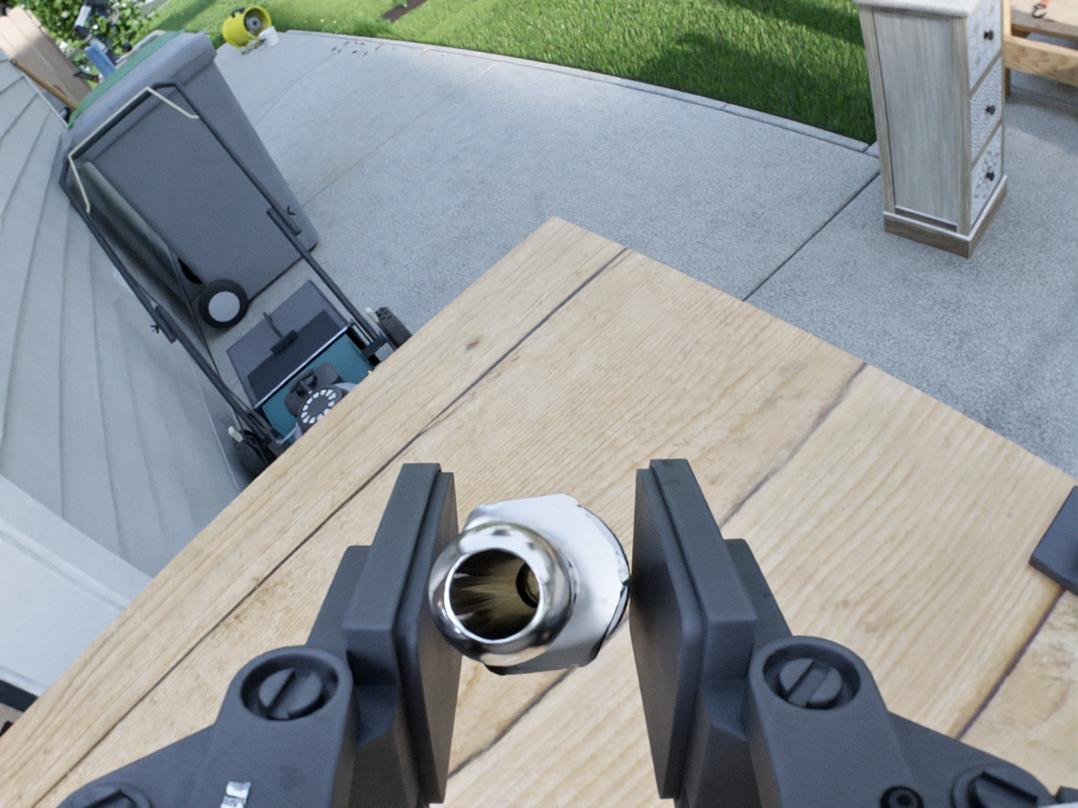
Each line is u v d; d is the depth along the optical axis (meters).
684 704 0.070
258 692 0.061
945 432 0.429
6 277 1.162
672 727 0.072
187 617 0.603
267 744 0.053
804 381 0.500
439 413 0.632
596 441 0.543
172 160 2.206
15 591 0.661
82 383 1.213
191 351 1.773
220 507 1.484
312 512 0.620
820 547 0.421
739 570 0.086
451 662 0.092
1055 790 0.279
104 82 2.634
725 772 0.063
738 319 0.561
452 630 0.053
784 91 2.170
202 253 2.456
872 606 0.385
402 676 0.068
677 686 0.070
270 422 1.749
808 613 0.399
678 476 0.094
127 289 2.078
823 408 0.480
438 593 0.054
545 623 0.052
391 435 0.640
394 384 0.683
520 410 0.595
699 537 0.079
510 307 0.684
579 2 3.347
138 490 1.127
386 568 0.074
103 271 1.941
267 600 0.576
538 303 0.671
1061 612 0.330
